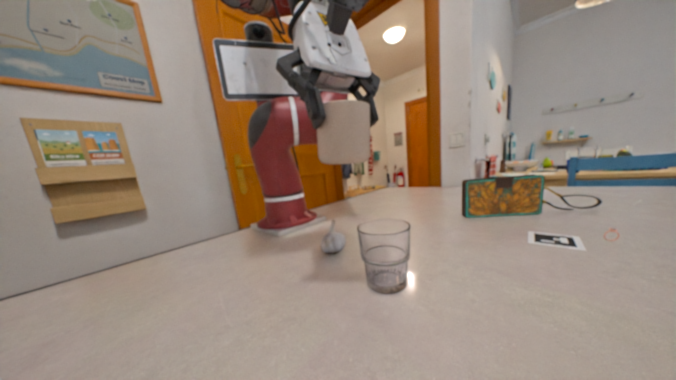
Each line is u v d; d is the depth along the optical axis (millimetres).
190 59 1158
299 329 246
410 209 763
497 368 179
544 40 2874
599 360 177
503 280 297
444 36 1107
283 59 254
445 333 219
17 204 786
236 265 440
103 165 902
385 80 4433
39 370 226
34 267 820
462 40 1058
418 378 177
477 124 1249
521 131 3223
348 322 248
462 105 1116
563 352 186
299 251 480
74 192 878
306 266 402
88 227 916
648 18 2322
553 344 195
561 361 179
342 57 271
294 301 299
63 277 873
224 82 589
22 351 257
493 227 502
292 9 291
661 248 336
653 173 1179
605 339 194
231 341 238
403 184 4636
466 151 1147
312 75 260
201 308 305
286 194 652
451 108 1153
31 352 254
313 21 262
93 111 911
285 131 561
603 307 231
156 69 1056
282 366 201
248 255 488
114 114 957
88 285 419
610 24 2494
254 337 241
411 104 4259
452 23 1072
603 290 257
